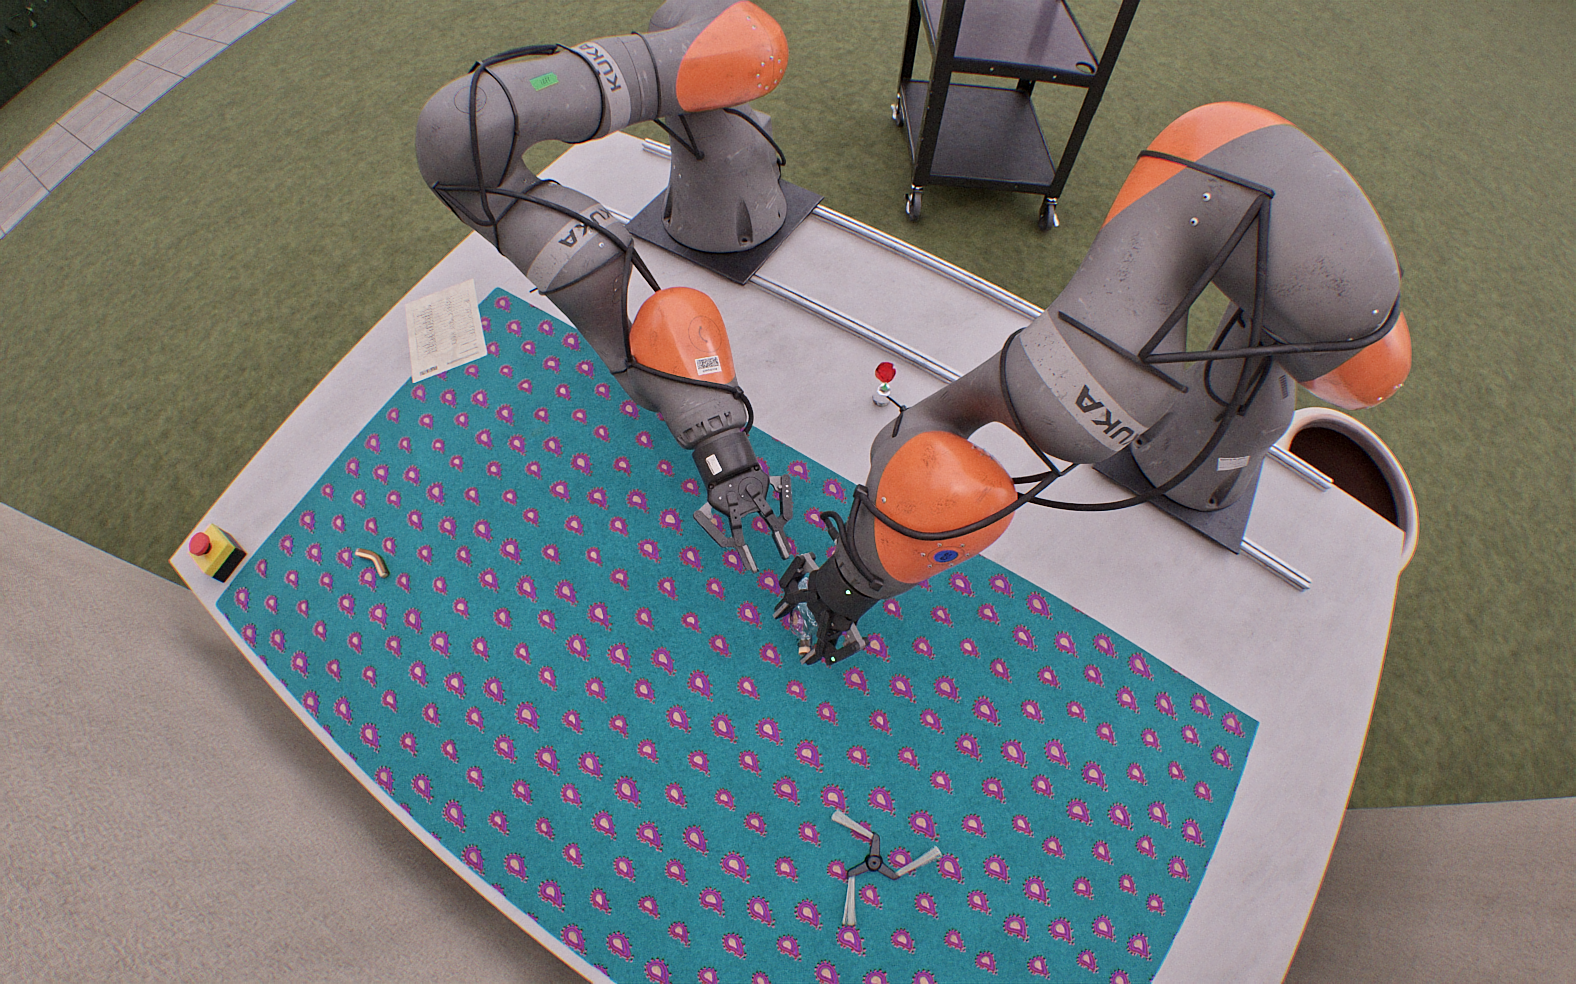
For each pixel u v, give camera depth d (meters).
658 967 0.748
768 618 0.942
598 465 1.049
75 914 0.361
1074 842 0.795
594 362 1.133
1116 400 0.481
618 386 1.110
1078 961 0.727
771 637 0.931
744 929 0.768
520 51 0.731
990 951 0.742
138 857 0.479
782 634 0.932
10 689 0.505
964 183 2.250
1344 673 0.866
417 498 1.034
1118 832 0.796
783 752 0.864
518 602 0.959
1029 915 0.759
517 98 0.701
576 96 0.766
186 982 0.395
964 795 0.831
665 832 0.823
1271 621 0.910
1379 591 0.918
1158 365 0.467
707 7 0.831
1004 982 0.724
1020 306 1.146
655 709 0.892
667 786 0.848
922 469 0.600
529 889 0.790
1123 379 0.473
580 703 0.896
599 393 1.106
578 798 0.842
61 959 0.316
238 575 0.982
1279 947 0.706
